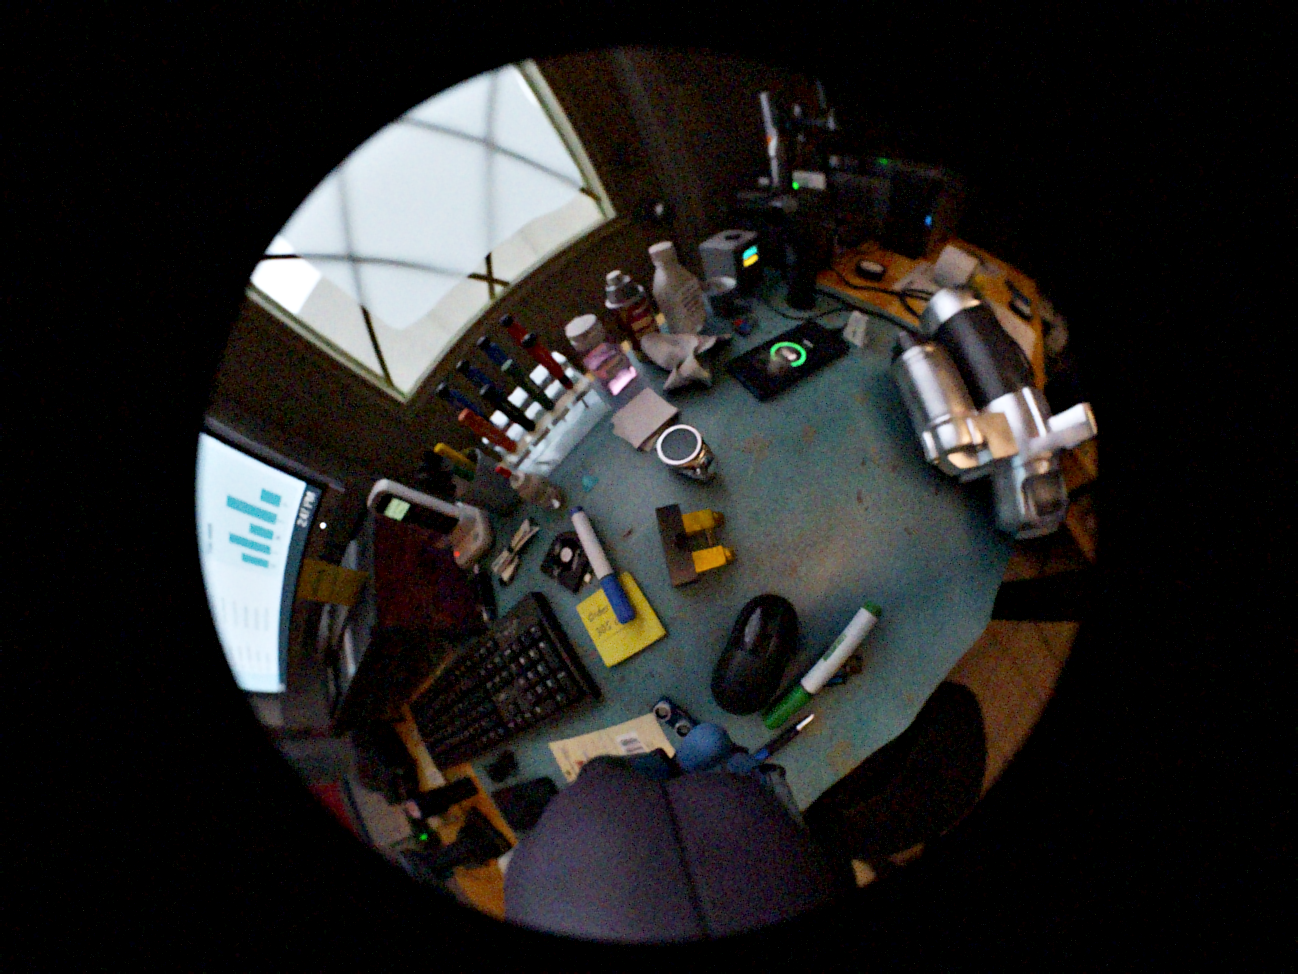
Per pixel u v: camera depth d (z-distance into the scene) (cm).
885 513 19.4
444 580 32.0
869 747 12.4
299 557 12.4
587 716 22.3
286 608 12.0
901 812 16.7
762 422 27.1
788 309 31.5
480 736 23.2
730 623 21.6
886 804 19.5
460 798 18.4
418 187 15.2
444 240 24.2
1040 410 6.9
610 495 30.6
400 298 25.8
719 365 31.9
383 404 33.7
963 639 12.0
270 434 17.8
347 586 17.9
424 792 15.7
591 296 48.6
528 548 32.4
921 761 20.9
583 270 43.2
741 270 31.1
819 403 25.4
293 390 19.4
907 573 16.9
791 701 15.6
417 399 38.2
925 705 26.9
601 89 13.9
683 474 28.3
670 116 20.5
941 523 16.6
